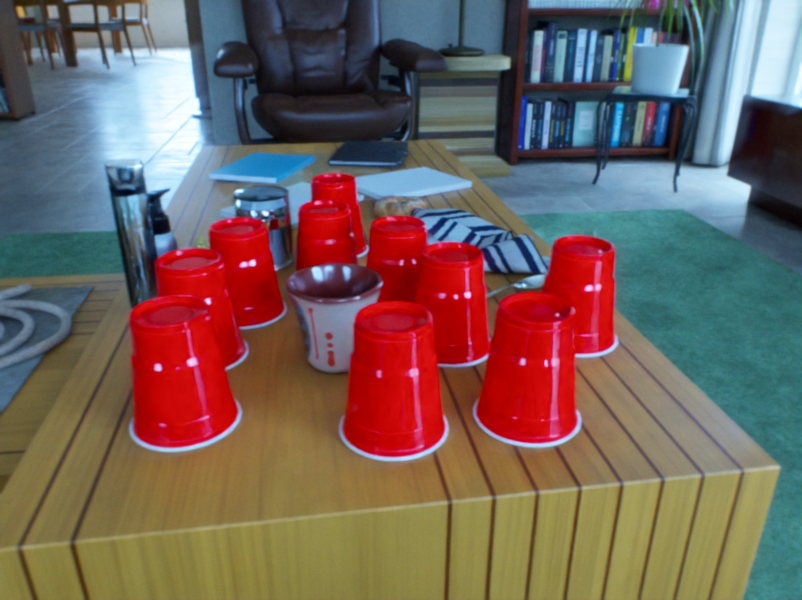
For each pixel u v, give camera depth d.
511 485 0.515
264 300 0.761
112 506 0.493
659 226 2.289
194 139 3.729
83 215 2.428
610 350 0.708
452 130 3.142
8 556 0.457
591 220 2.347
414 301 0.695
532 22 3.164
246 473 0.528
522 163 3.204
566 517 0.523
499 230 1.039
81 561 0.468
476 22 3.131
